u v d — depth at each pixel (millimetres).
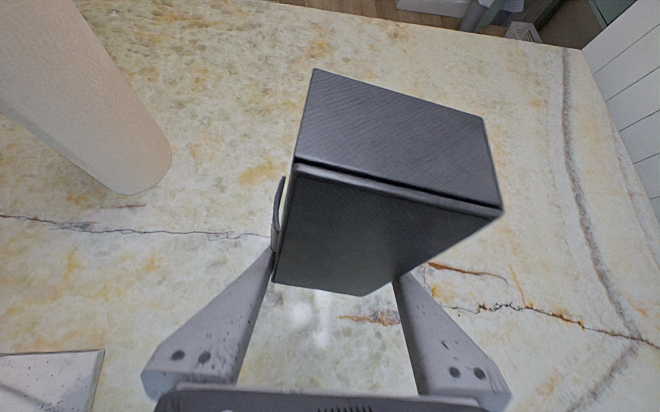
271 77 542
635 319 492
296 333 391
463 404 101
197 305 382
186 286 388
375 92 110
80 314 356
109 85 290
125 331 358
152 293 378
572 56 738
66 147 297
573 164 599
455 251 478
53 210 393
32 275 362
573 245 525
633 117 703
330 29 617
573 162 601
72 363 325
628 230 561
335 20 630
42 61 226
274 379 367
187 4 571
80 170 419
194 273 396
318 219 107
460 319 438
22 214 385
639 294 512
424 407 98
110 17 527
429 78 616
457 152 105
